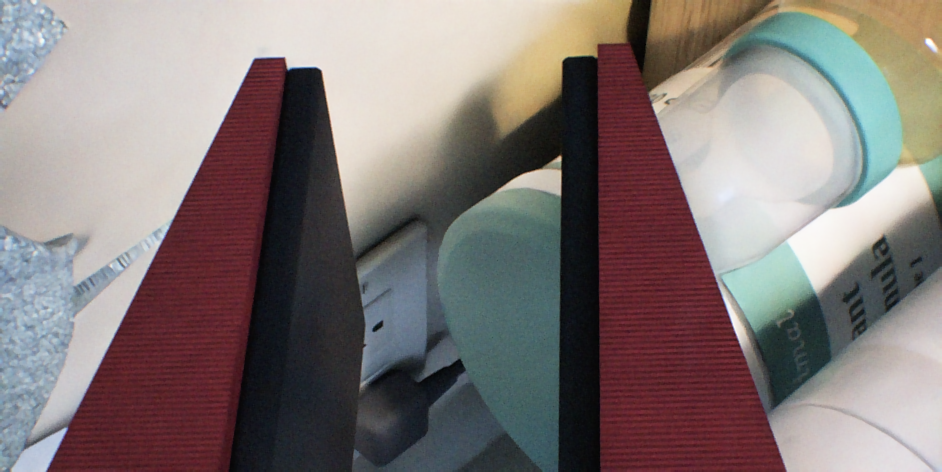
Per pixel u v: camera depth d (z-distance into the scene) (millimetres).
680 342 101
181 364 102
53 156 652
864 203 704
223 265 107
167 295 106
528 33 815
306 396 111
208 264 107
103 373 102
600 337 102
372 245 824
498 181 867
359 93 754
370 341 848
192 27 664
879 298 713
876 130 587
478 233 702
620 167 110
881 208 707
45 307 577
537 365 723
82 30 627
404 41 755
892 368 580
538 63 834
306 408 110
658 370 100
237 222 109
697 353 100
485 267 711
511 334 724
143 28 647
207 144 706
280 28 697
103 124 660
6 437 604
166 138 688
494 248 700
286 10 694
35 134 639
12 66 571
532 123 859
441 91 794
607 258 105
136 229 705
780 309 684
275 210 111
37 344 585
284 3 691
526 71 831
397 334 865
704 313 102
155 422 100
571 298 105
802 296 689
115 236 699
